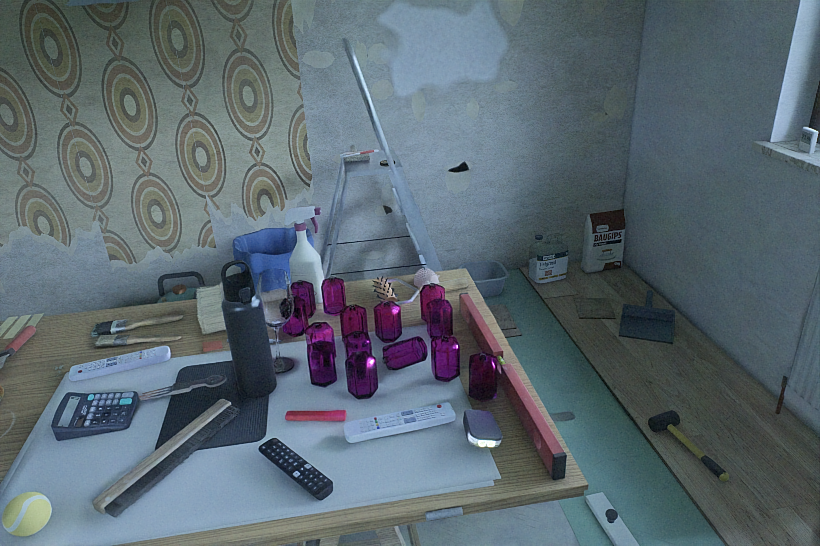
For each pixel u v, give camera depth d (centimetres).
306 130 297.2
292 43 279.5
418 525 190.9
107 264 310.8
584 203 337.6
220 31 272.8
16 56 264.7
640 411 232.3
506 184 325.6
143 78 276.2
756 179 233.6
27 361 146.0
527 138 316.4
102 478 109.8
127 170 292.4
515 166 322.0
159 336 150.7
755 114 230.2
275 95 288.1
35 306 314.5
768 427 221.1
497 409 121.6
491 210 330.7
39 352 149.3
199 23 270.1
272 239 308.5
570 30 296.2
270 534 97.1
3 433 122.6
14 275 305.9
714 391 240.7
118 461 113.6
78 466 112.9
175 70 276.8
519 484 103.8
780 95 217.0
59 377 139.3
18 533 96.3
